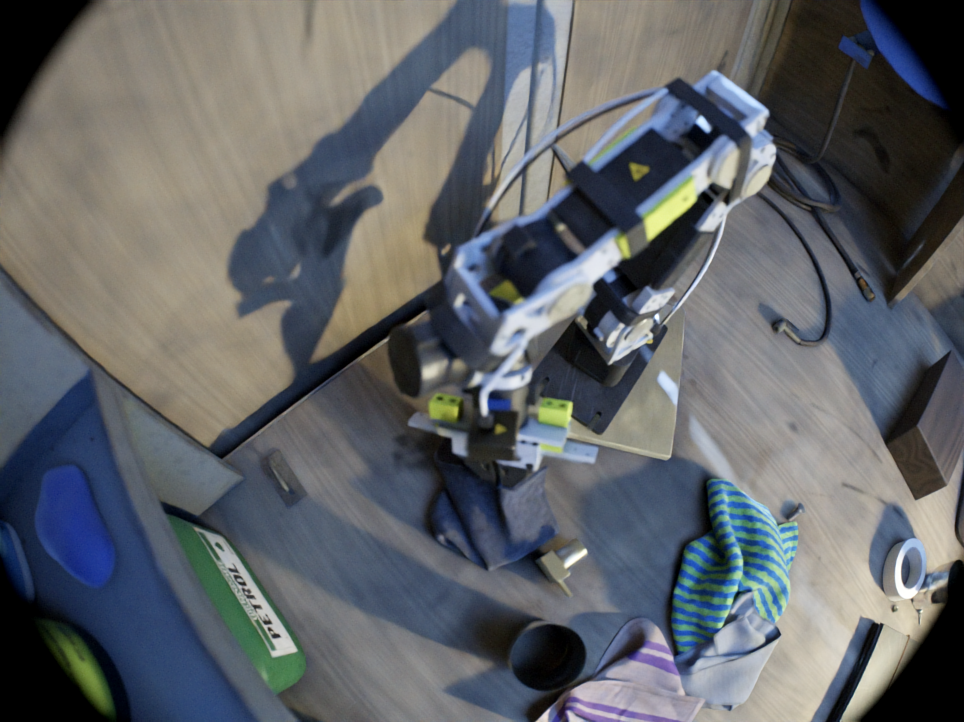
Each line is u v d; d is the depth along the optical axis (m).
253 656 0.380
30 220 0.238
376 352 0.715
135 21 0.204
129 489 0.262
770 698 0.448
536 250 0.369
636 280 0.504
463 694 0.487
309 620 0.527
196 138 0.329
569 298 0.370
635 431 0.641
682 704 0.453
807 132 1.024
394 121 0.481
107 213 0.305
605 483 0.624
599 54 0.608
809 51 0.840
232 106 0.333
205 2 0.238
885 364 0.712
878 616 0.480
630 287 0.524
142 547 0.271
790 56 0.904
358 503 0.608
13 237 0.230
